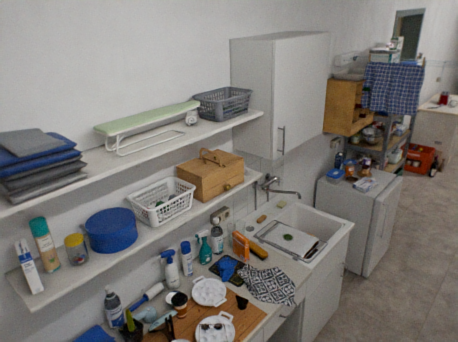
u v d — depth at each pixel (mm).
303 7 2222
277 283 1820
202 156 1806
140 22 1391
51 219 1336
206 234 1955
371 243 2875
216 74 1794
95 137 1380
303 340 2274
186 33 1578
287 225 2329
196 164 1716
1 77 1085
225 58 1812
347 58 2773
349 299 2878
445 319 2656
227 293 1805
